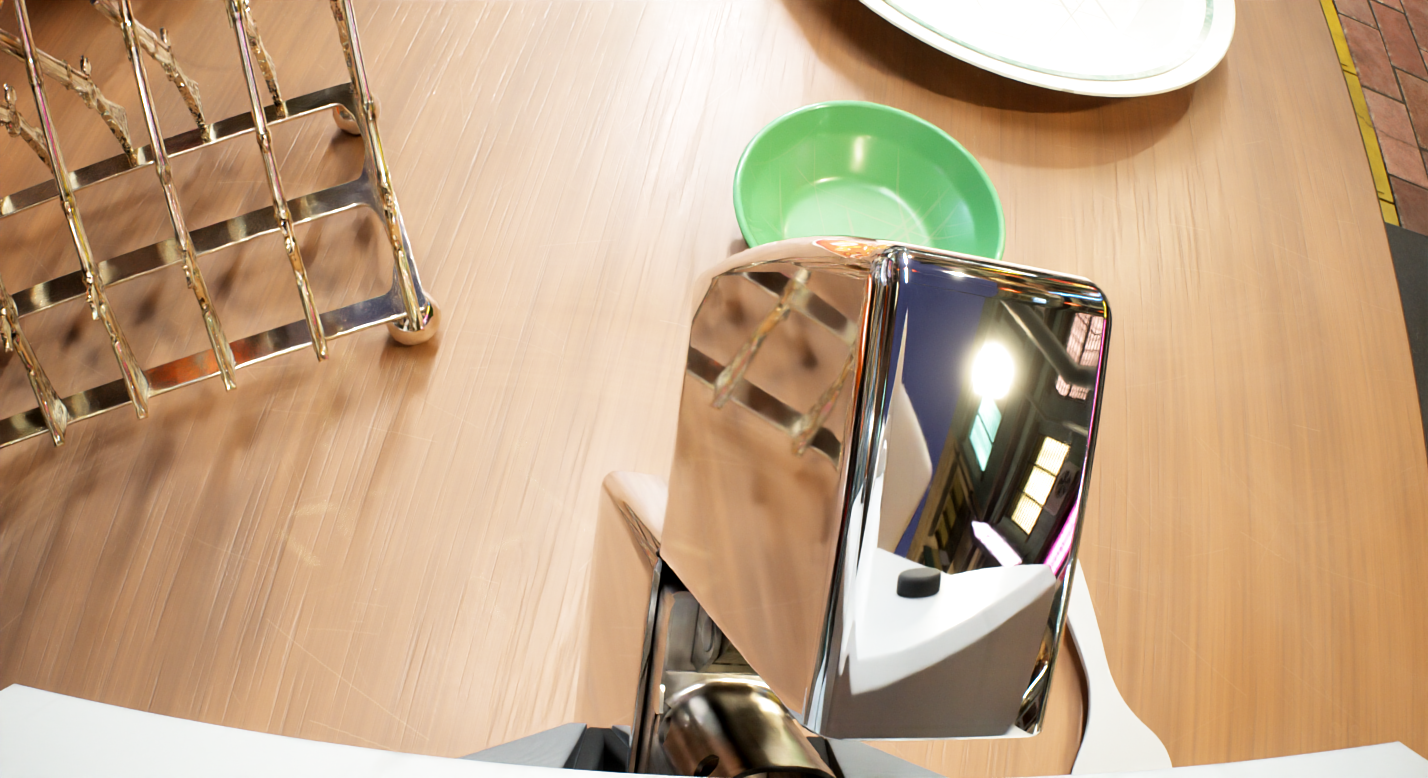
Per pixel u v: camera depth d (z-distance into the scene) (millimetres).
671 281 286
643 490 103
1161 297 301
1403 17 1671
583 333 276
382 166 221
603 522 107
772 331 58
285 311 271
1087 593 246
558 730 93
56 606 225
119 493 241
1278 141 343
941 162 295
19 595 224
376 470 252
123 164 270
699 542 68
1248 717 240
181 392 256
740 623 57
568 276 284
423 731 223
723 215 298
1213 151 335
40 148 249
